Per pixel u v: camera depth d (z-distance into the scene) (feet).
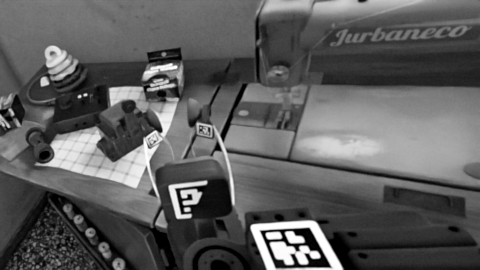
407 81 1.566
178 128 2.010
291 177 1.485
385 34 1.154
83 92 2.539
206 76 2.238
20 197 4.858
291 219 0.590
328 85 1.723
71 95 2.588
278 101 1.793
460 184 1.187
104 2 2.769
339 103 1.620
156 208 1.681
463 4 1.019
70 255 4.427
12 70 4.388
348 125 1.519
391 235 0.524
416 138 1.350
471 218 1.113
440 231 0.501
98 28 3.006
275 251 0.565
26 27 3.600
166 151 1.922
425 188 1.231
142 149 2.015
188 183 0.838
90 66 3.070
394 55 1.700
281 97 1.803
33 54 3.869
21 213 4.924
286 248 0.561
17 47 3.960
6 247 4.753
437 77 1.515
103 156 2.125
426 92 1.467
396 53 1.705
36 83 3.319
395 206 1.233
